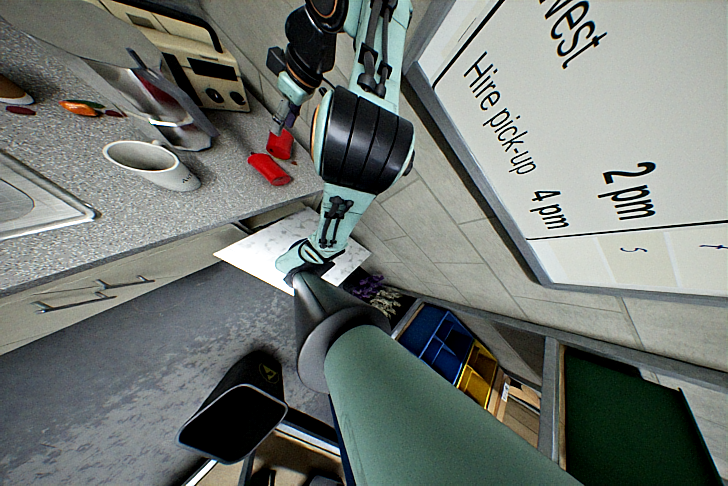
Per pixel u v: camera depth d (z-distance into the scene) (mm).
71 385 658
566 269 318
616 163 184
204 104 384
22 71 271
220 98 375
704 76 127
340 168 94
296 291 179
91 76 211
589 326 400
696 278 219
